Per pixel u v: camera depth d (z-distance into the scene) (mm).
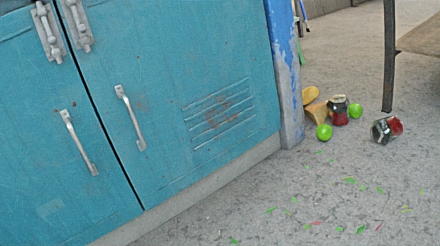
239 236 592
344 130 843
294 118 794
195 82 581
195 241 605
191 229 641
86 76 452
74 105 454
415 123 769
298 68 742
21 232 449
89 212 526
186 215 686
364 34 1730
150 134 557
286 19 665
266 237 572
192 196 701
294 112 786
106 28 447
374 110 897
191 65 564
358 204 578
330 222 559
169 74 542
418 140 697
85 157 454
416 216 492
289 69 722
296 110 789
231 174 757
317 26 2171
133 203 580
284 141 821
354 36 1728
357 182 635
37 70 401
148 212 638
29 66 392
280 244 546
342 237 516
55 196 475
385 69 799
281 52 687
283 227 584
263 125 737
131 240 633
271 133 765
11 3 357
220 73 610
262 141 788
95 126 487
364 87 1062
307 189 667
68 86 439
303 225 574
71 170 482
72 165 481
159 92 542
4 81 373
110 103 492
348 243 499
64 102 443
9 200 423
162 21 500
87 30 428
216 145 664
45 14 371
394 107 880
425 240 435
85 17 419
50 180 462
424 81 984
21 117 405
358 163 695
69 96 445
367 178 639
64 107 445
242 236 590
